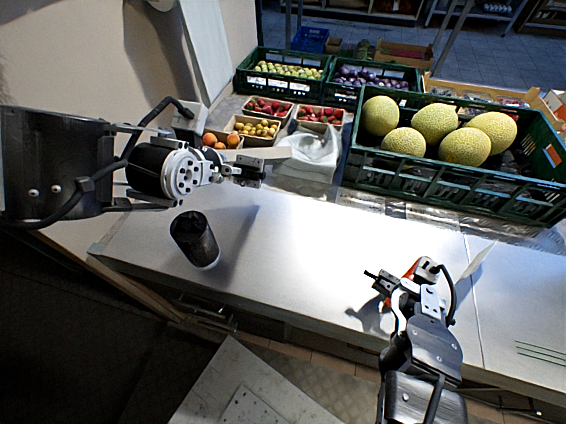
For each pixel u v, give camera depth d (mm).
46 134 203
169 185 261
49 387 1107
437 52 2953
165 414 1056
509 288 591
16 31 429
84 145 220
